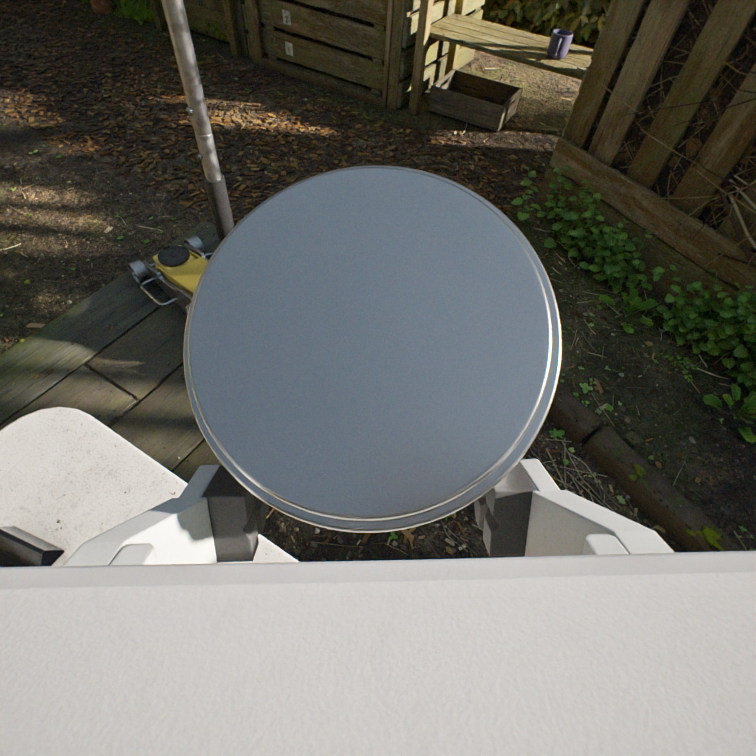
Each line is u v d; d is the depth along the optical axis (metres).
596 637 0.056
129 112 2.320
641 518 1.192
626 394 1.423
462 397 0.087
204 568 0.069
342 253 0.094
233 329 0.094
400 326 0.091
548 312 0.088
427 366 0.089
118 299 1.546
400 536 1.129
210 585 0.064
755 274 1.423
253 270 0.095
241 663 0.053
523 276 0.090
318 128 2.318
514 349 0.088
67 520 0.377
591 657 0.053
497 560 0.070
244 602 0.061
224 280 0.096
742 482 1.268
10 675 0.052
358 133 2.305
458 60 2.778
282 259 0.095
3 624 0.058
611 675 0.051
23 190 1.866
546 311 0.088
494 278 0.090
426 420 0.087
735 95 1.310
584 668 0.052
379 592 0.063
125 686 0.051
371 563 0.070
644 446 1.320
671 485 1.179
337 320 0.092
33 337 1.430
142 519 0.093
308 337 0.092
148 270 1.553
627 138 1.624
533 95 2.710
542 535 0.102
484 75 2.845
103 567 0.069
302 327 0.092
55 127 2.191
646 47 1.443
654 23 1.401
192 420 1.287
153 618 0.059
